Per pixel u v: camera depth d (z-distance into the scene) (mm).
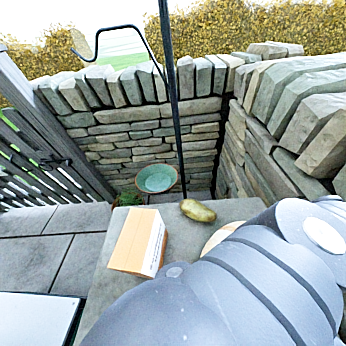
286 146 371
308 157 298
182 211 407
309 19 2959
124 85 667
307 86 321
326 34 3138
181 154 660
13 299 701
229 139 767
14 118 706
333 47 3296
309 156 295
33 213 1410
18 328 626
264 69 435
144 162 1061
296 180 346
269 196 454
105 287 322
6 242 1224
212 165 1106
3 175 1017
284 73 378
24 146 836
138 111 771
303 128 314
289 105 350
